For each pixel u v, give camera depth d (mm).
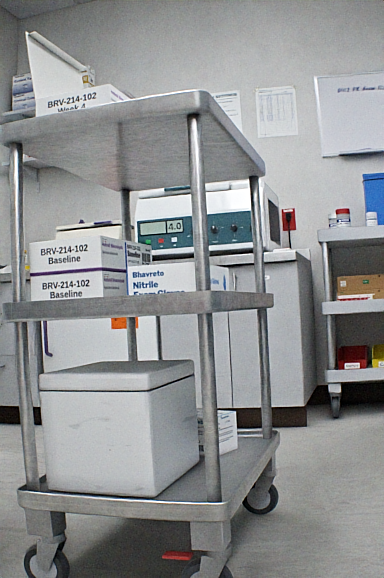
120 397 1065
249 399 2578
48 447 1107
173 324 2675
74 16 3592
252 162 1379
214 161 1351
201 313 976
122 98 1100
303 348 2584
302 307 2632
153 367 1157
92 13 3558
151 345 2728
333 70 3160
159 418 1089
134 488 1054
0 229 3478
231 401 2599
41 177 3614
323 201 3166
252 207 1520
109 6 3528
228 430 1386
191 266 1043
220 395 2612
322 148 3158
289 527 1385
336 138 3143
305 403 2565
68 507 1026
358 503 1510
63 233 2983
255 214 1516
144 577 1139
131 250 1206
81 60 3566
